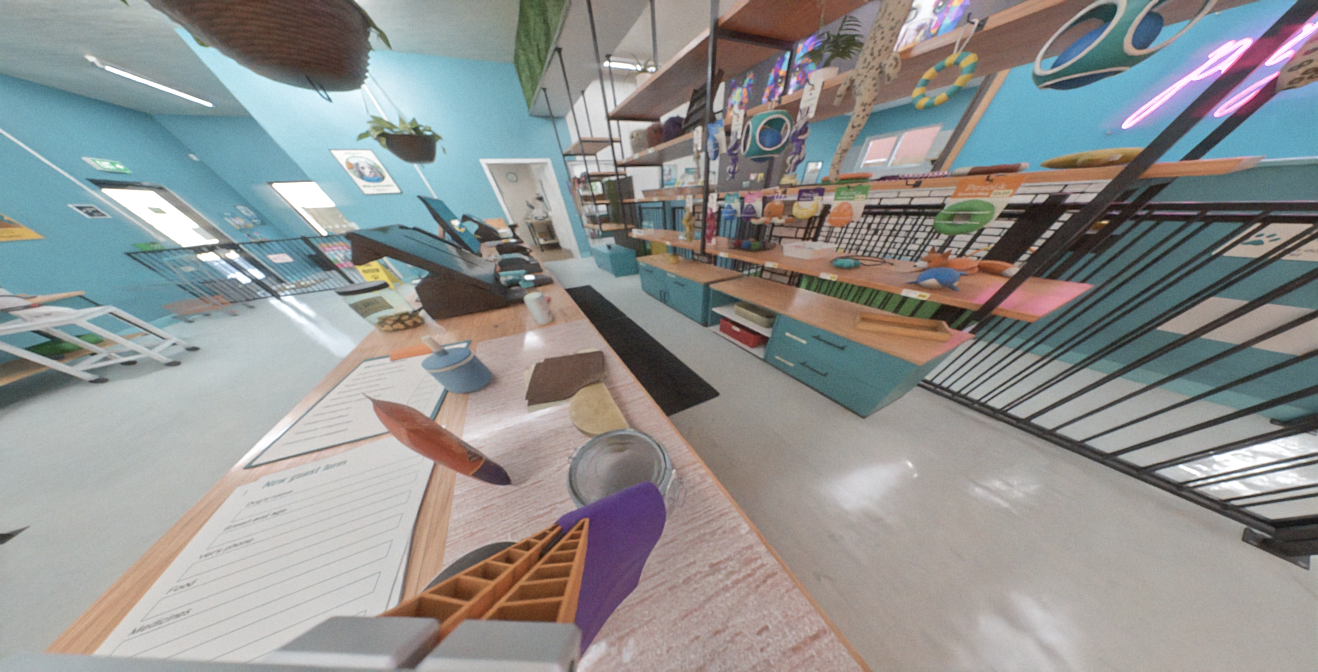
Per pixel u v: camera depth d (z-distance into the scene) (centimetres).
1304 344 66.9
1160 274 123.5
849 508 94.4
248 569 24.0
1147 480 91.4
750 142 97.2
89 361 208.6
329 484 31.2
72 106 334.5
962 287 83.3
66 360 206.8
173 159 417.9
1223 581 72.3
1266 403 72.7
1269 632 64.1
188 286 355.6
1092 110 169.6
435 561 24.0
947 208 66.1
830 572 79.1
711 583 21.4
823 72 90.6
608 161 461.9
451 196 401.9
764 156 101.3
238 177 487.9
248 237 474.5
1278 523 77.5
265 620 20.8
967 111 210.2
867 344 106.4
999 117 199.6
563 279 404.4
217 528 27.4
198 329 305.7
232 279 389.1
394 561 23.8
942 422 125.0
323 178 337.8
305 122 306.2
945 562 79.5
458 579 7.5
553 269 470.8
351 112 315.4
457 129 361.0
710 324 211.7
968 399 129.8
